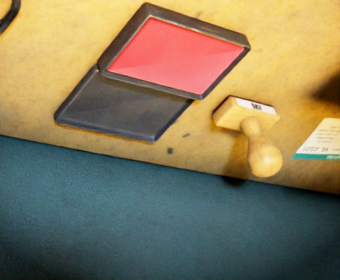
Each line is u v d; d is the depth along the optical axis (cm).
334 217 89.9
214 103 71.8
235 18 63.9
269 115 72.9
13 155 66.5
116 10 59.5
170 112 70.5
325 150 83.9
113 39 61.8
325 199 91.5
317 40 69.2
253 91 72.2
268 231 80.5
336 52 71.3
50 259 60.9
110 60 61.2
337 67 73.1
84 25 59.7
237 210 79.9
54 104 65.6
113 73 63.1
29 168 66.6
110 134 70.9
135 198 72.0
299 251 81.2
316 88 74.7
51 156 69.2
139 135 71.5
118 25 60.7
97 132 70.2
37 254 60.4
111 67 62.0
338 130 81.7
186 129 73.7
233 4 62.6
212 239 74.3
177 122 72.4
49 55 61.1
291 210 85.7
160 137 73.5
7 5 56.0
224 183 81.8
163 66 63.7
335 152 84.9
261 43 67.3
